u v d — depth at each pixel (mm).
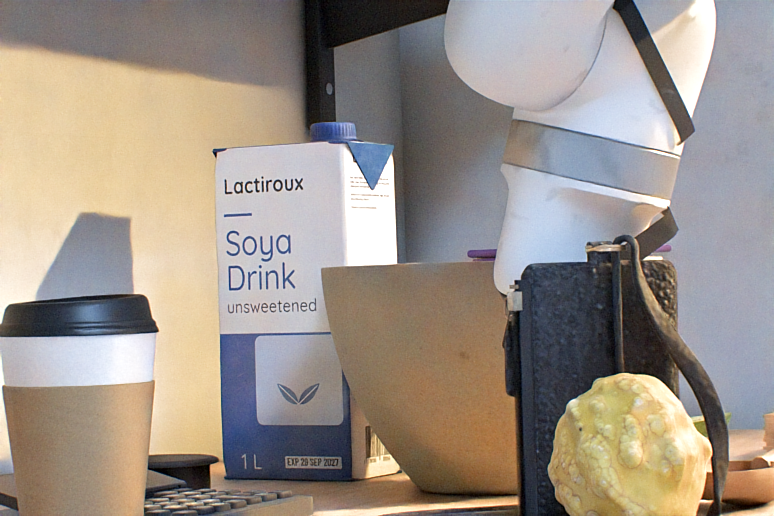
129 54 1352
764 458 1065
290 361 1264
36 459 889
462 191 1706
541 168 970
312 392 1257
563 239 972
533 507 946
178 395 1393
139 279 1354
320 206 1254
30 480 893
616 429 856
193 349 1413
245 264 1279
